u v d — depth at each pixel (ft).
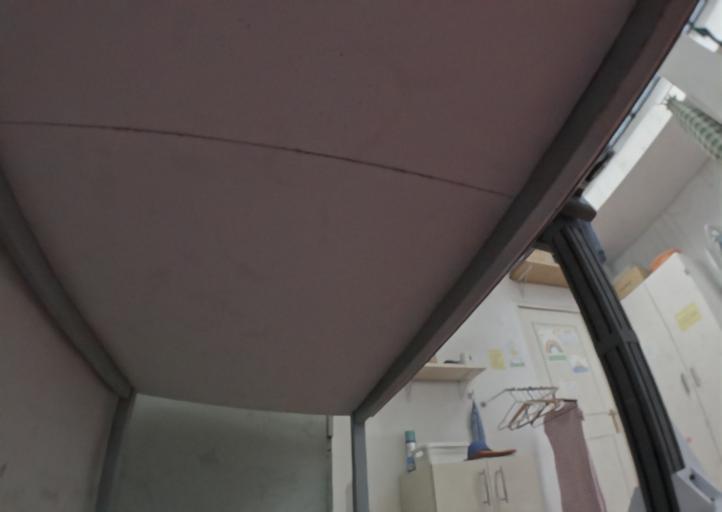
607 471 6.358
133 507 1.942
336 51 0.690
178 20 0.601
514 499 4.384
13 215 0.896
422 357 1.622
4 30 0.509
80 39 0.584
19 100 0.655
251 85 0.737
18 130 0.719
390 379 1.894
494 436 6.363
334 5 0.613
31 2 0.485
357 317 1.508
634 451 1.412
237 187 0.960
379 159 0.914
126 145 0.818
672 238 8.928
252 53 0.679
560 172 0.833
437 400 6.607
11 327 1.069
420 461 5.129
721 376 5.616
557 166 0.844
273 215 1.049
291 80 0.736
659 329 7.600
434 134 0.858
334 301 1.409
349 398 2.310
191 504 2.091
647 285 8.179
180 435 2.379
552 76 0.724
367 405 2.238
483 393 6.939
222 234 1.098
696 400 6.124
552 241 2.347
